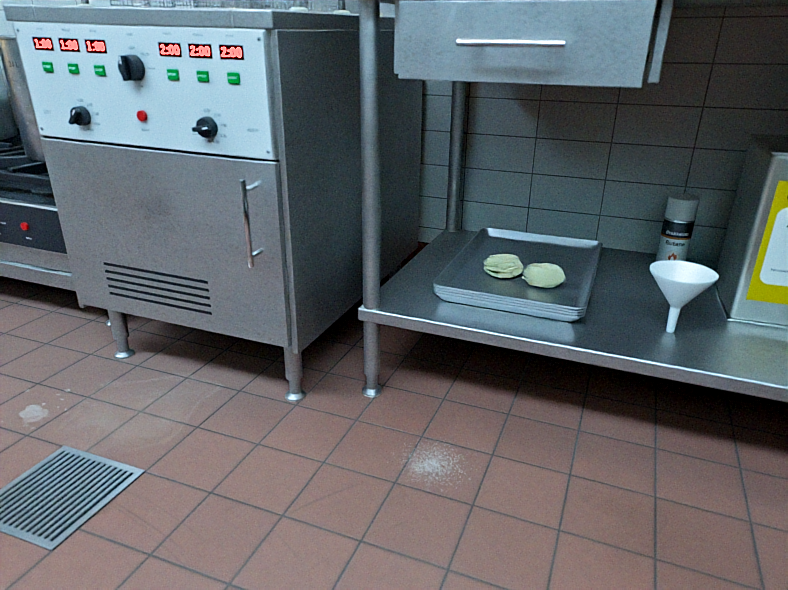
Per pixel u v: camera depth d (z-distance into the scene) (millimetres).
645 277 1493
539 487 1122
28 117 1640
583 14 922
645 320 1272
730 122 1509
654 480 1145
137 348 1586
